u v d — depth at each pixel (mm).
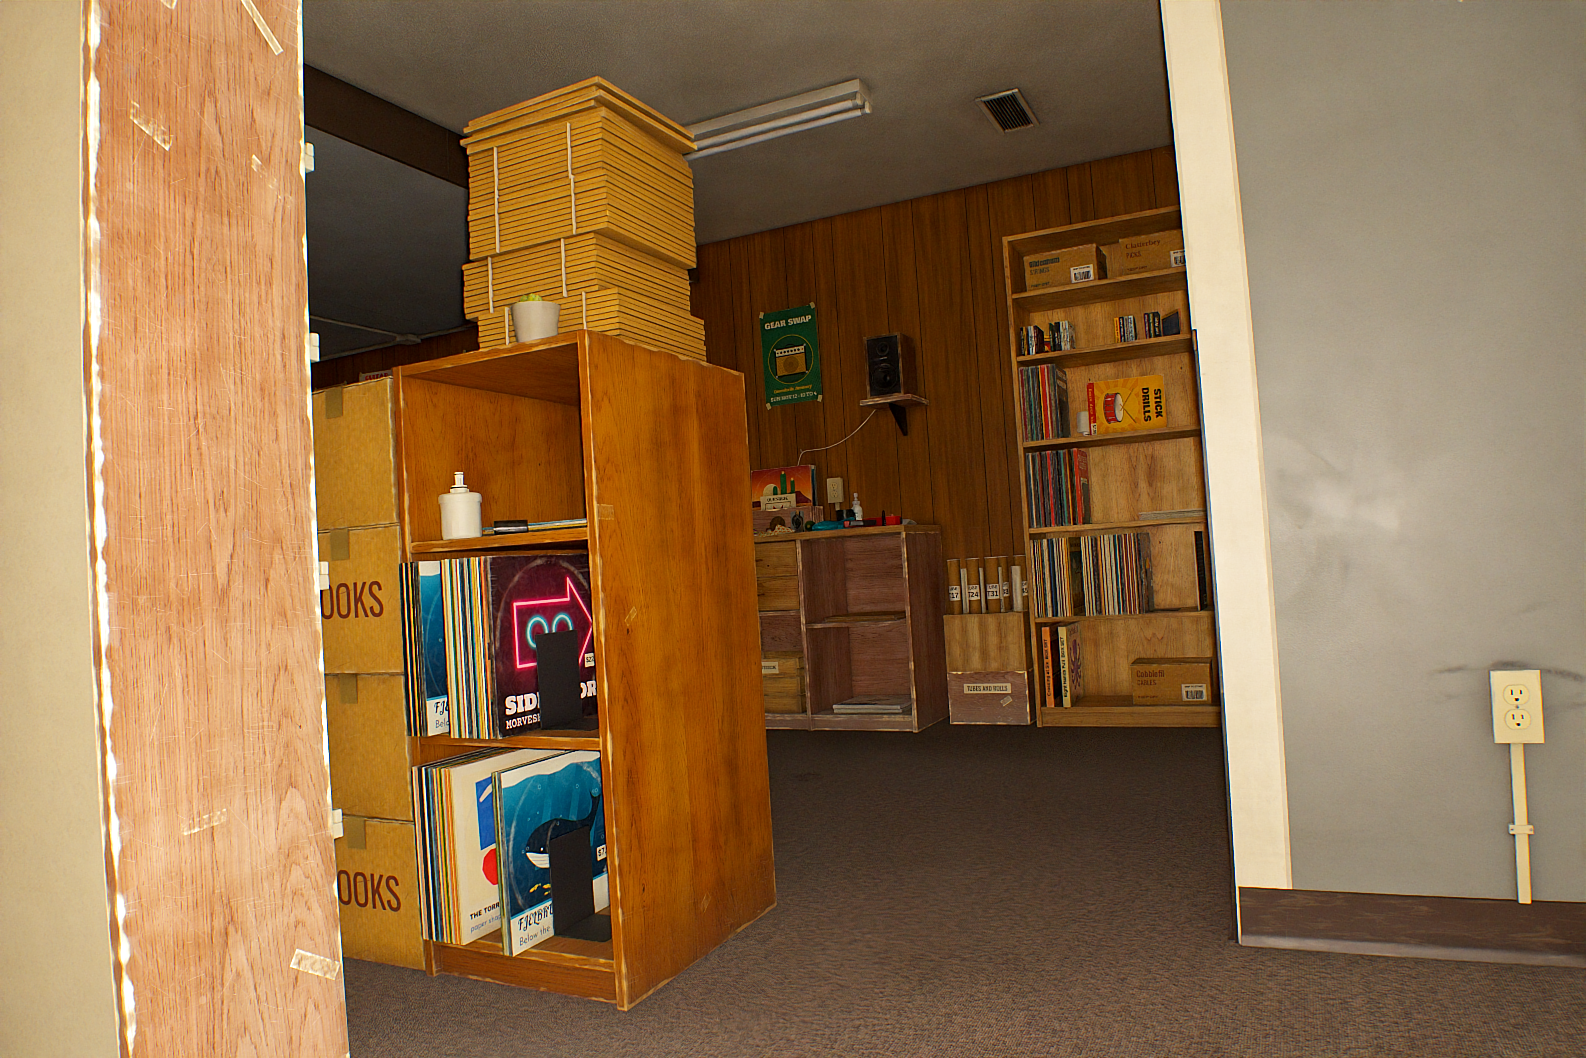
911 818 2827
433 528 1951
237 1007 1065
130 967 967
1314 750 1733
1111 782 3088
